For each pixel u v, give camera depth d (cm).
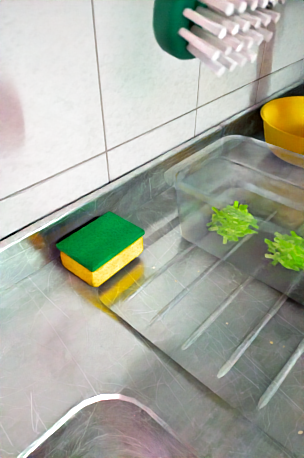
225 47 16.3
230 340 39.4
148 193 56.9
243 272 47.0
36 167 42.5
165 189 60.0
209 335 39.9
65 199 48.0
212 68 17.2
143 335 39.9
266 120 63.3
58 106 41.1
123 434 38.6
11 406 33.4
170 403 33.6
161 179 57.8
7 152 39.0
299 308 42.6
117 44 43.4
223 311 42.3
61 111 41.7
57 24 36.8
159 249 50.4
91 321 40.6
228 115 69.7
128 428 37.4
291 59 79.2
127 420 36.5
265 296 44.0
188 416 32.7
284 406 33.9
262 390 35.2
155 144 57.0
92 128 46.1
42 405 33.5
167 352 38.3
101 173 50.8
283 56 75.8
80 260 42.3
